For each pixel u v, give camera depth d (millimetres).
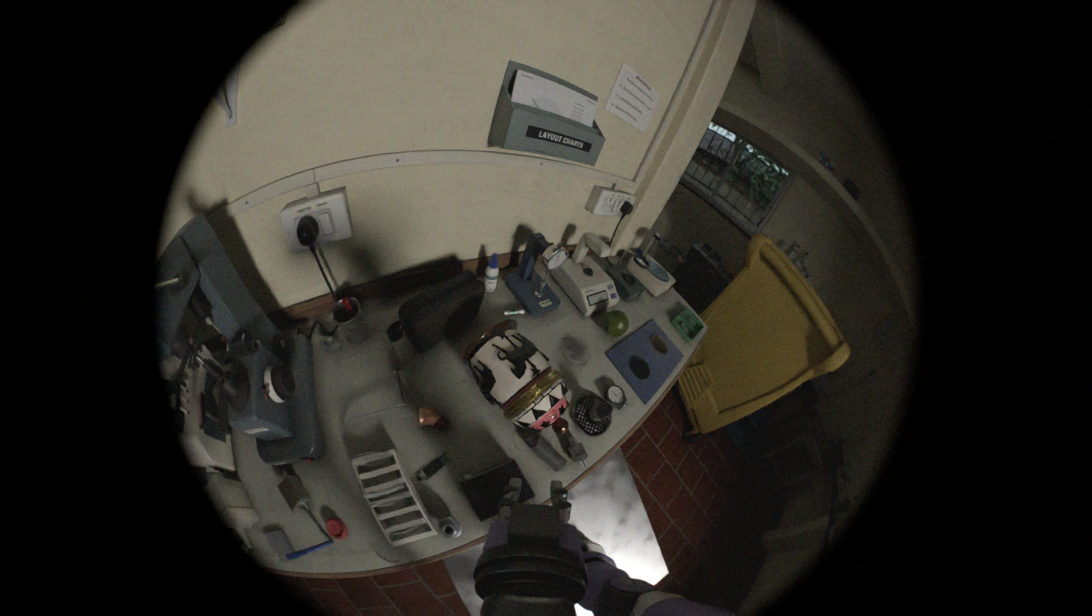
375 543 126
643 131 482
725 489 898
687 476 989
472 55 185
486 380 306
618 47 236
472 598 124
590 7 139
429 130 262
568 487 298
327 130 150
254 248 153
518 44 193
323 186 209
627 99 371
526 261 544
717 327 1104
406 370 360
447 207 404
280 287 240
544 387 298
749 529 549
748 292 896
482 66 209
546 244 485
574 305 618
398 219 355
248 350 106
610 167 553
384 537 142
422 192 346
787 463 927
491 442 325
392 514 169
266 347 159
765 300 784
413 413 313
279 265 217
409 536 154
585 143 367
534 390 293
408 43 118
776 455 1133
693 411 1185
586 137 356
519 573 51
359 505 163
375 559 102
